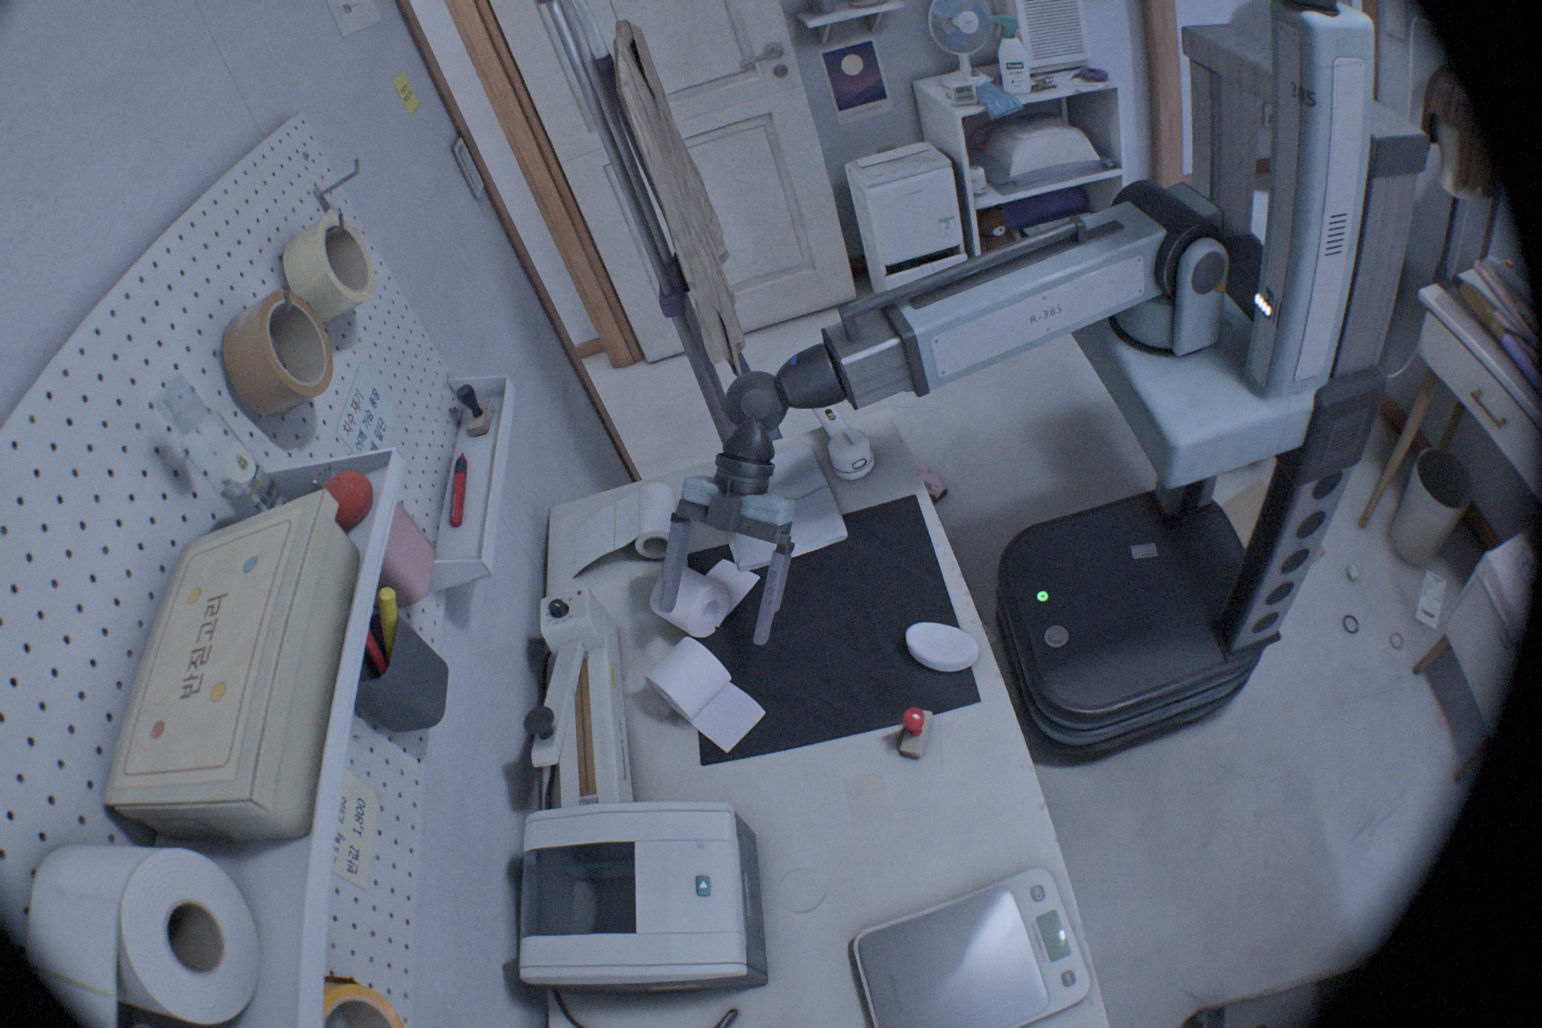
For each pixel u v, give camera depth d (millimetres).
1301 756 1126
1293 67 476
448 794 736
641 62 1164
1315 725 1154
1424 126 799
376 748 618
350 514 480
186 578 419
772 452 872
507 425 988
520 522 1211
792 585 1040
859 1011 603
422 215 1139
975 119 2494
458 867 692
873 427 1211
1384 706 1083
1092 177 2236
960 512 1941
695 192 1397
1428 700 1021
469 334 1220
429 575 695
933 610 939
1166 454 777
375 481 525
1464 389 895
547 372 1600
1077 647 1285
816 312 2781
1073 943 564
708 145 2317
